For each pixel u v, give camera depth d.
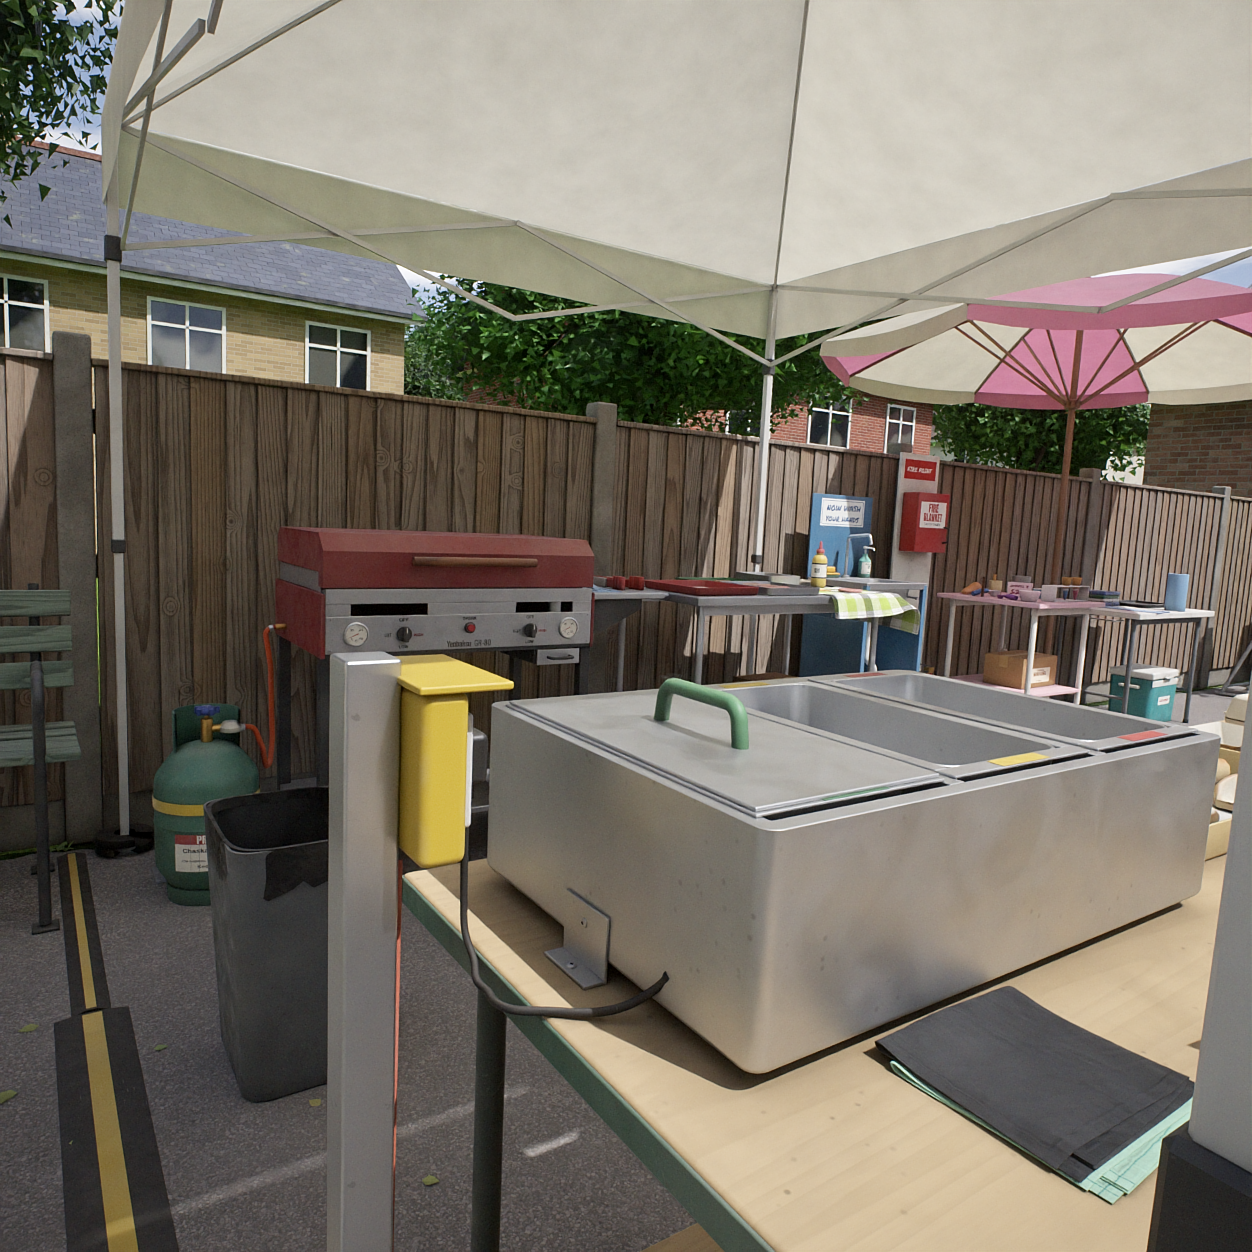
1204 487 10.548
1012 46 2.405
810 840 0.519
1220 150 2.468
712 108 2.902
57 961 2.131
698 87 2.803
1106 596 5.538
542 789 0.721
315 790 1.949
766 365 4.006
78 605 2.756
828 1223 0.433
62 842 2.839
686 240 3.580
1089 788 0.688
